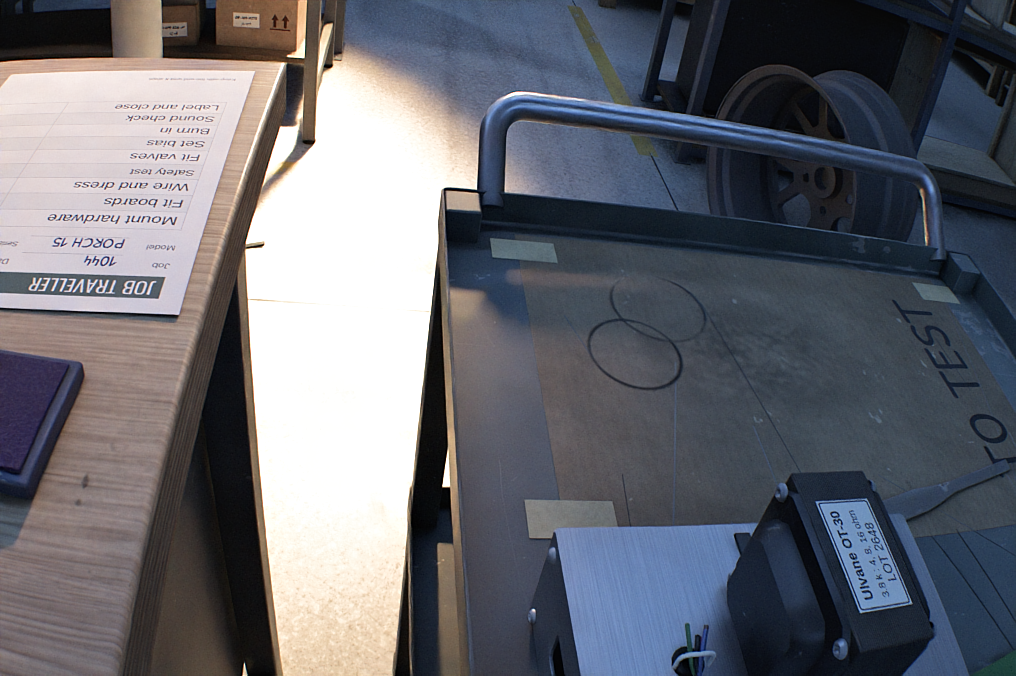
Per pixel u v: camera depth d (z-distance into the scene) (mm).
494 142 605
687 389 505
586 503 423
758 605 271
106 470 290
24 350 328
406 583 846
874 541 262
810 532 264
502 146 609
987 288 642
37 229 395
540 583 352
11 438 277
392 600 1279
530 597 374
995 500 464
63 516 269
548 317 539
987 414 534
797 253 657
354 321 1792
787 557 265
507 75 3001
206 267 394
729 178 2254
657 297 576
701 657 281
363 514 1402
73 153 458
